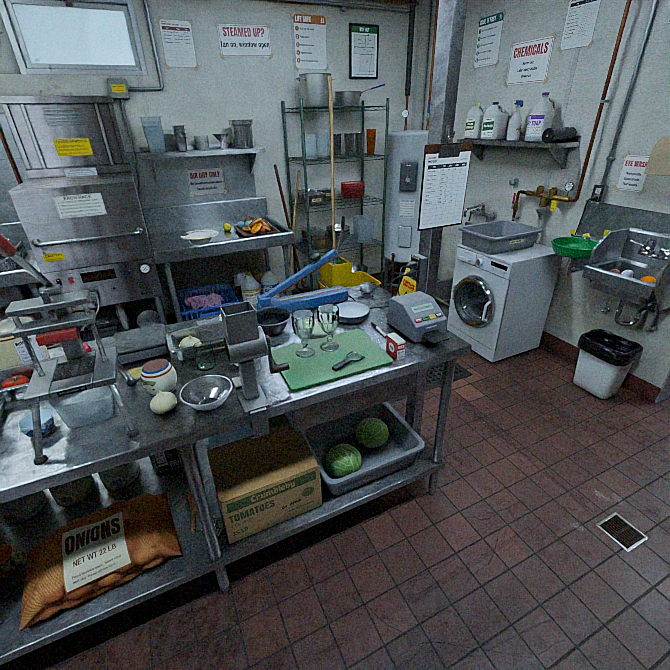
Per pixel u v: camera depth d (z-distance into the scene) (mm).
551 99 2638
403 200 3686
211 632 1478
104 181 2539
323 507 1667
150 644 1449
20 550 1530
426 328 1546
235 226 3346
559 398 2638
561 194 2820
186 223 3367
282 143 3459
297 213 3792
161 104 2965
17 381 1301
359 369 1386
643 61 2213
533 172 2980
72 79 2691
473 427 2413
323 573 1660
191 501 1703
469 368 2975
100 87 2772
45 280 1060
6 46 2524
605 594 1562
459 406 2590
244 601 1571
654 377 2537
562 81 2636
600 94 2447
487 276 2847
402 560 1701
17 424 1192
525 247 2879
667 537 1764
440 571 1656
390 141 3585
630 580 1606
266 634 1468
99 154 2867
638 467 2113
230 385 1246
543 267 2785
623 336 2654
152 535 1451
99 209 2493
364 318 1708
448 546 1751
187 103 3033
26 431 1102
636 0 2179
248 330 1127
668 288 2182
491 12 2993
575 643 1420
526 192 2989
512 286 2726
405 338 1598
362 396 1470
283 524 1602
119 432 1151
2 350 1351
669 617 1486
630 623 1472
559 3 2542
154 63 2844
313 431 1937
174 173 3196
